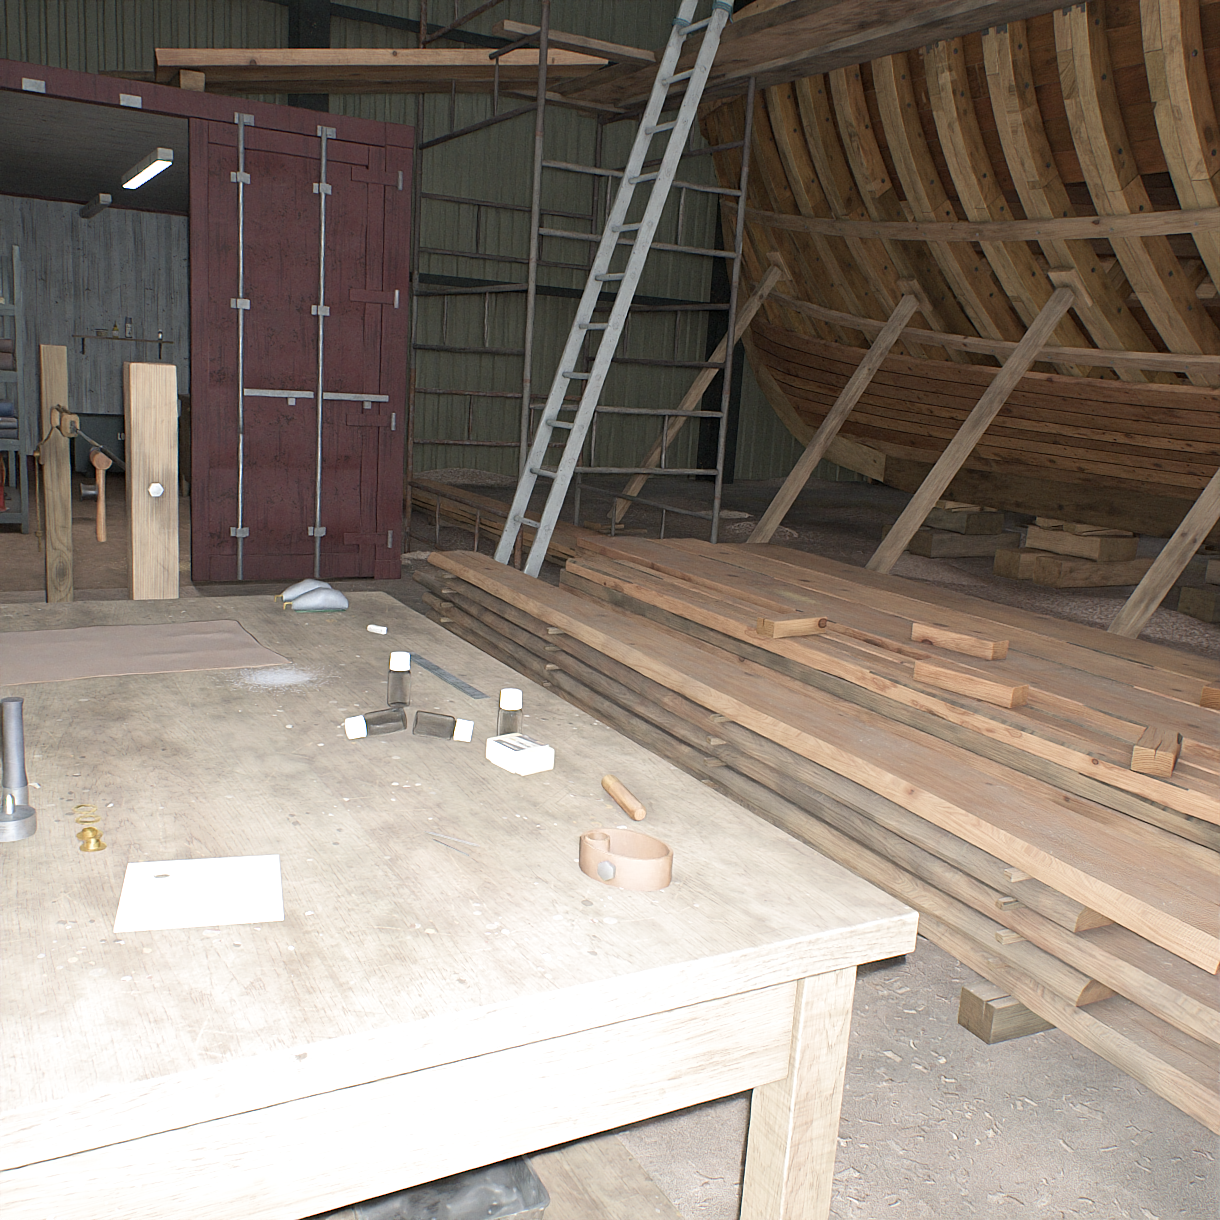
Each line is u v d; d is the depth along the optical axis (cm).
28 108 677.7
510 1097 109.9
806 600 502.6
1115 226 600.5
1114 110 574.2
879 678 392.1
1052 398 786.0
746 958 113.5
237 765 154.0
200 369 643.9
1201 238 571.2
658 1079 118.2
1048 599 781.6
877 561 638.1
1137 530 828.2
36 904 113.3
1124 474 817.9
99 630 219.0
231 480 666.8
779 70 647.9
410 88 729.1
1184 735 334.5
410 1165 106.2
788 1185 128.7
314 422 680.2
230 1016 96.5
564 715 185.5
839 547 991.6
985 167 672.1
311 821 137.3
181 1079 88.6
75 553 733.5
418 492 999.2
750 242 1037.0
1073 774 325.6
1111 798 315.2
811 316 1001.6
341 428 688.0
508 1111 110.1
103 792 142.0
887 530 1002.9
